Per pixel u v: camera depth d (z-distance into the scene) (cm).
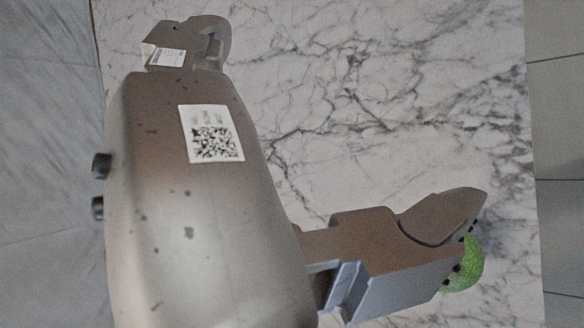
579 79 83.7
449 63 32.8
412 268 8.6
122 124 7.0
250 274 5.9
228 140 7.2
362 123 39.2
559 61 85.6
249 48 48.7
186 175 6.4
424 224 10.1
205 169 6.6
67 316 70.5
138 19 65.7
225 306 5.4
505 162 30.9
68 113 72.2
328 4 40.1
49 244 69.2
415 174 36.1
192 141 6.9
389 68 36.5
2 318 61.2
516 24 29.2
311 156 44.2
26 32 67.4
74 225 72.9
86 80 75.2
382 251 8.9
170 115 7.3
